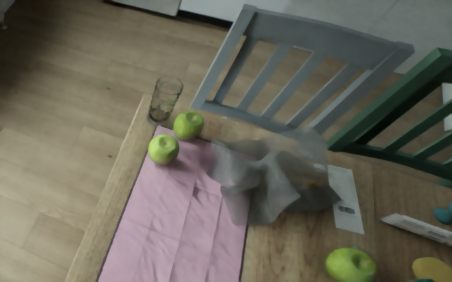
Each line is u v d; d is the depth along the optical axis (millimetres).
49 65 2025
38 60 2051
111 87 1915
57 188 1581
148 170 784
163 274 659
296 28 830
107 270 666
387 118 916
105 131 1751
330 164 781
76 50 2090
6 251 1428
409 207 721
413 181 753
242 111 1088
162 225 712
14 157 1679
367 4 1656
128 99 1864
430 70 764
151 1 2147
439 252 669
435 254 667
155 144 743
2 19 2079
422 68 771
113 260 676
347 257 604
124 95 1880
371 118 909
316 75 1925
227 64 1991
